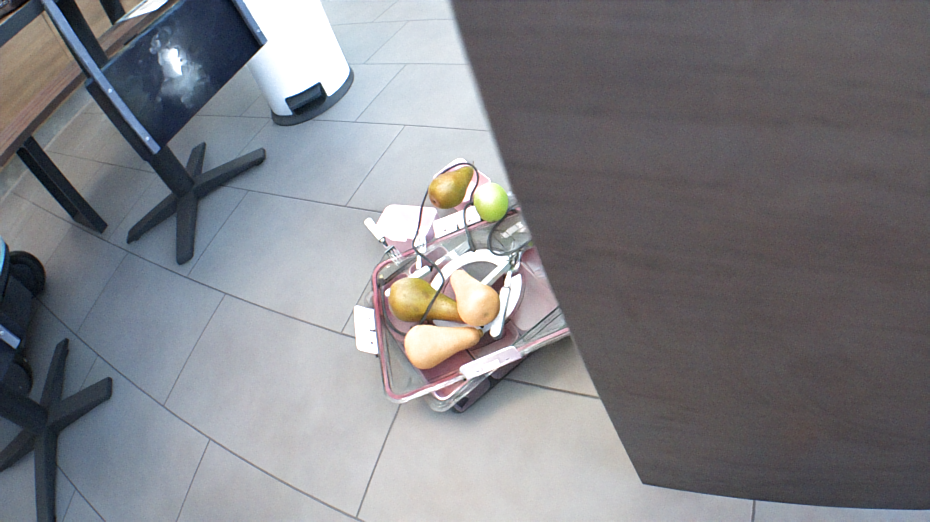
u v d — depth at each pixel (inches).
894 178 6.23
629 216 7.64
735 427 15.02
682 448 18.12
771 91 5.54
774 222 7.24
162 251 35.89
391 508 24.21
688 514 25.36
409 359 25.85
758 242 7.65
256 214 39.63
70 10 20.87
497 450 27.37
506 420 28.70
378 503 24.29
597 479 26.57
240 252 36.43
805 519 25.07
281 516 22.51
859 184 6.41
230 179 43.04
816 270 7.99
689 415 14.68
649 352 11.40
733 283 8.62
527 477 26.40
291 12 42.82
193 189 39.45
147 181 43.09
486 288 28.26
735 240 7.70
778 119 5.83
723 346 10.57
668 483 24.91
